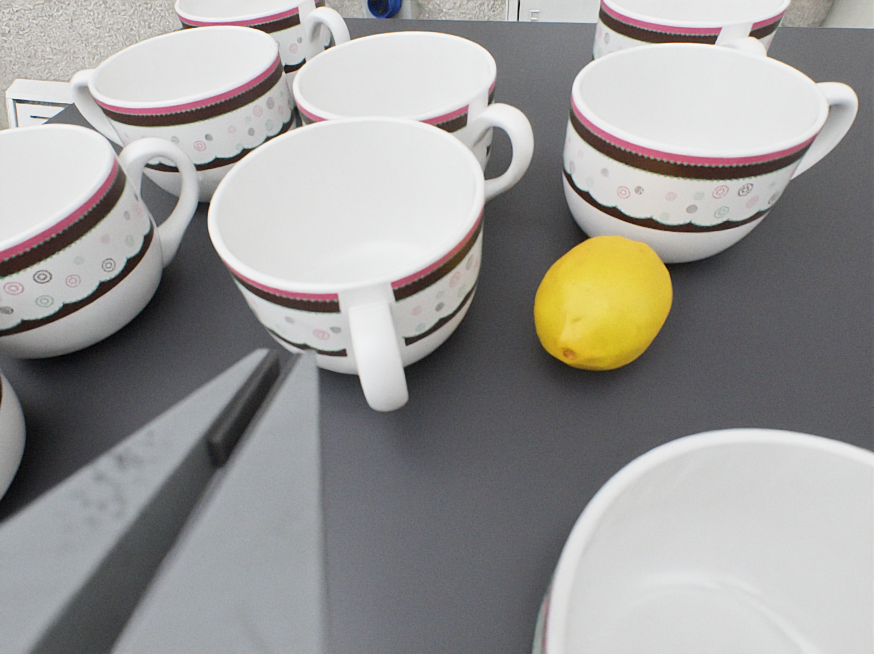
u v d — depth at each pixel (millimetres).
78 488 59
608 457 198
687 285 254
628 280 189
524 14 793
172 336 255
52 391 237
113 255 223
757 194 212
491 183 270
